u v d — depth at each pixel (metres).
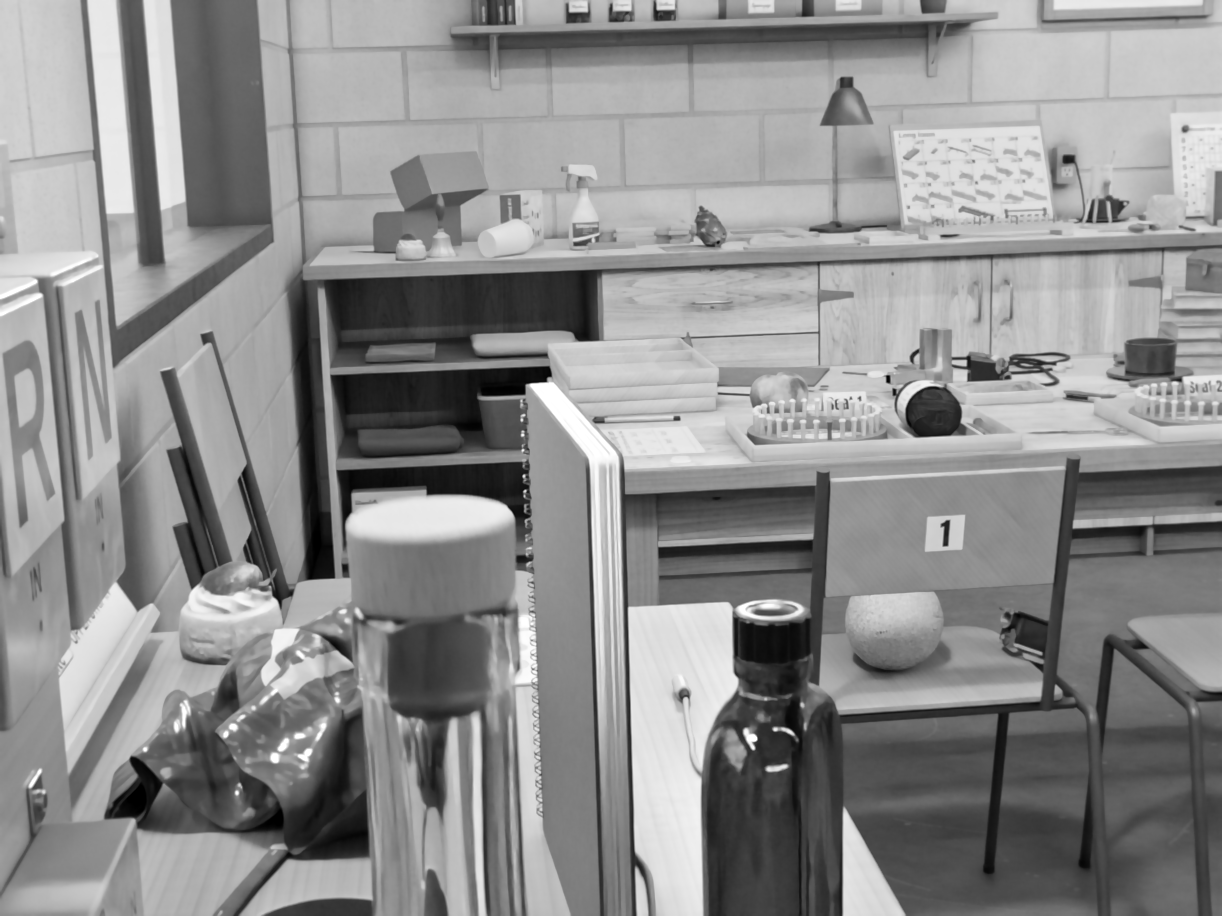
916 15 4.806
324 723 1.006
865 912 0.897
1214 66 5.152
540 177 5.037
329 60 4.923
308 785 0.983
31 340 0.653
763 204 5.110
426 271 4.441
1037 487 2.279
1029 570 2.327
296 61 4.915
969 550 2.304
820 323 4.588
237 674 1.068
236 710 1.092
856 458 2.543
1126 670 3.880
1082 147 5.162
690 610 1.432
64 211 1.981
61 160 1.992
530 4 4.943
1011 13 5.069
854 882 0.932
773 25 4.778
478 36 4.933
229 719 1.001
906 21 4.808
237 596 1.335
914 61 5.070
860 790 3.255
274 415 4.074
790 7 4.818
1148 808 3.140
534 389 0.940
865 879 0.935
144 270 3.062
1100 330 4.660
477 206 5.037
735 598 4.519
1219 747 3.418
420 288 5.017
